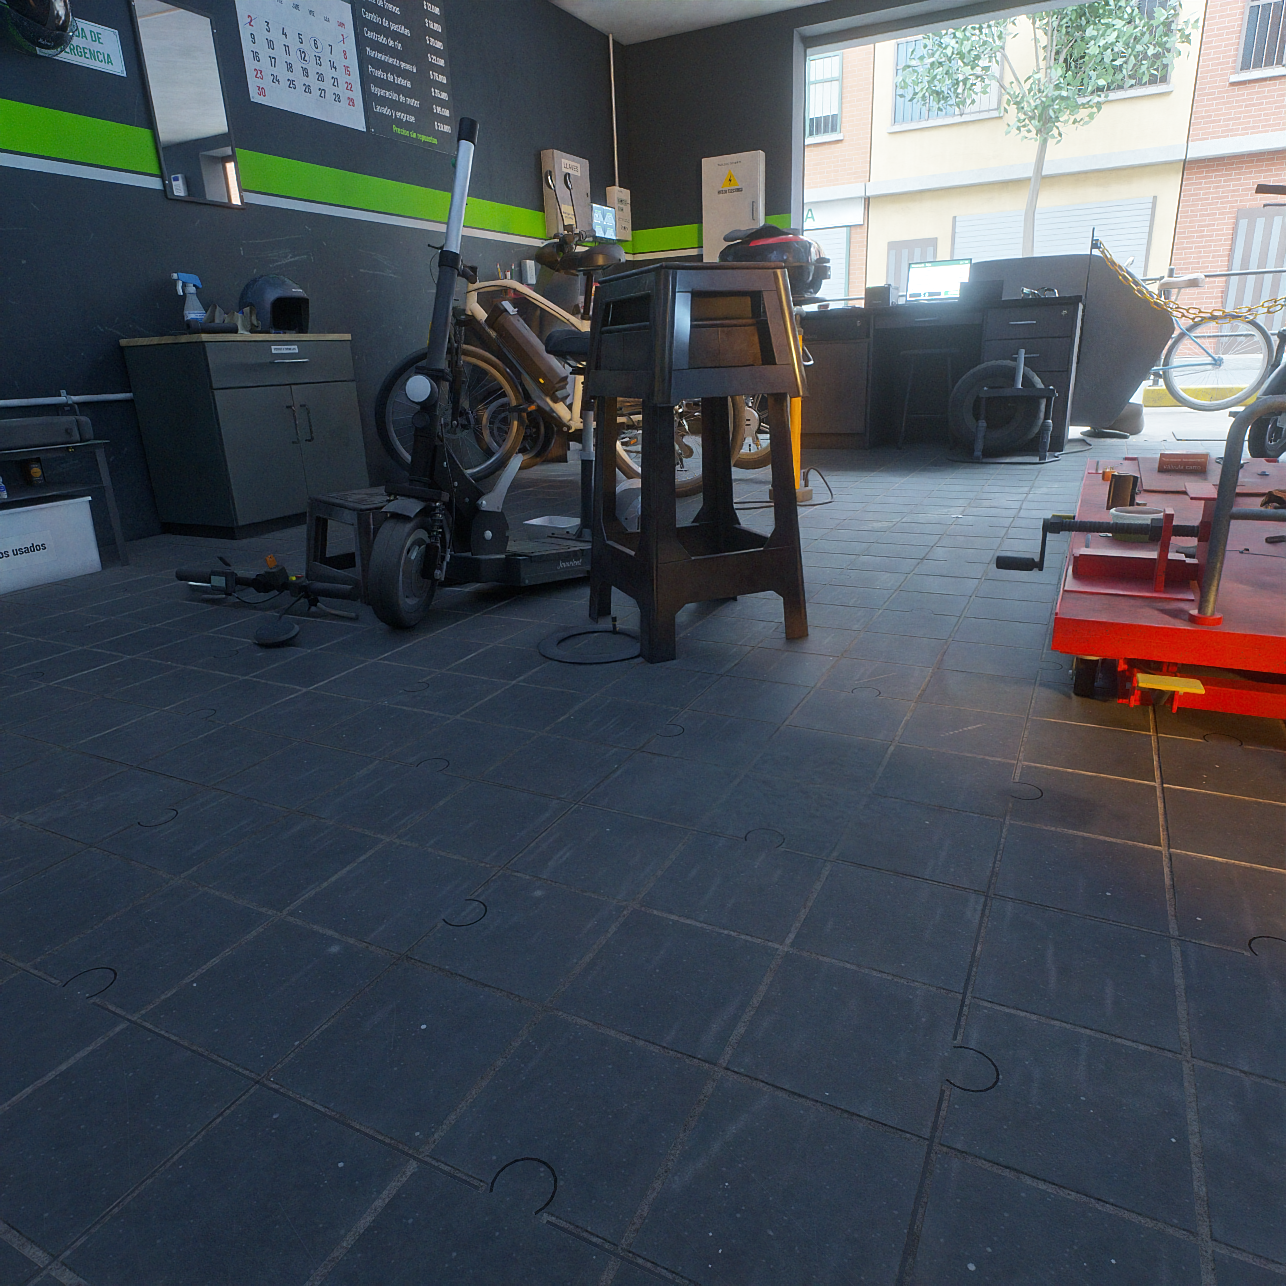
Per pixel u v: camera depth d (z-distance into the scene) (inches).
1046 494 125.42
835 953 32.69
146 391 114.65
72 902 37.84
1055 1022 29.03
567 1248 22.30
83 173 108.75
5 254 102.14
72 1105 27.30
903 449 184.76
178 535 121.79
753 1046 28.50
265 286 121.03
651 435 60.15
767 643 67.23
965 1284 21.06
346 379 127.75
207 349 107.61
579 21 199.28
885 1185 23.61
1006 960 31.95
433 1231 22.88
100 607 85.73
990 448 165.17
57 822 44.69
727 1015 29.87
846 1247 22.03
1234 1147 24.29
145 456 119.80
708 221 216.79
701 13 198.78
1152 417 231.60
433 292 166.55
